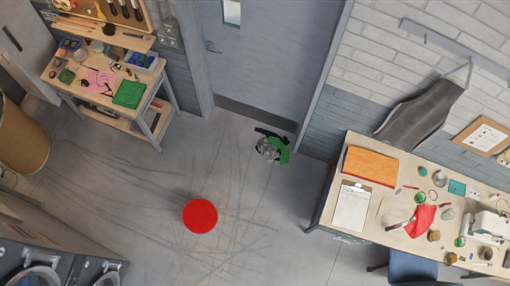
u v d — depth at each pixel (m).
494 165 1.960
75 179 3.024
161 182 3.036
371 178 2.213
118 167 3.080
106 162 3.096
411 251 2.062
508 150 1.709
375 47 1.560
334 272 2.742
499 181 2.106
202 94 2.859
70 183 3.007
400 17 1.323
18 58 2.454
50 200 2.933
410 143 2.117
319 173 3.082
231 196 2.998
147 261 2.762
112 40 2.213
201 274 2.734
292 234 2.875
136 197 2.978
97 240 2.812
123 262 2.550
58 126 3.232
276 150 3.119
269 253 2.811
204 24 2.192
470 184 2.236
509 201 2.170
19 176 3.011
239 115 3.291
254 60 2.370
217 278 2.724
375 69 1.709
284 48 2.120
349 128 2.384
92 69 2.425
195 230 2.602
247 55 2.346
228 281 2.715
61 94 2.714
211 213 2.656
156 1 1.848
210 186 3.030
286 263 2.778
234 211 2.948
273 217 2.931
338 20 1.646
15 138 2.527
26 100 3.352
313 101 2.226
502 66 1.233
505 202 2.168
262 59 2.323
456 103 1.636
